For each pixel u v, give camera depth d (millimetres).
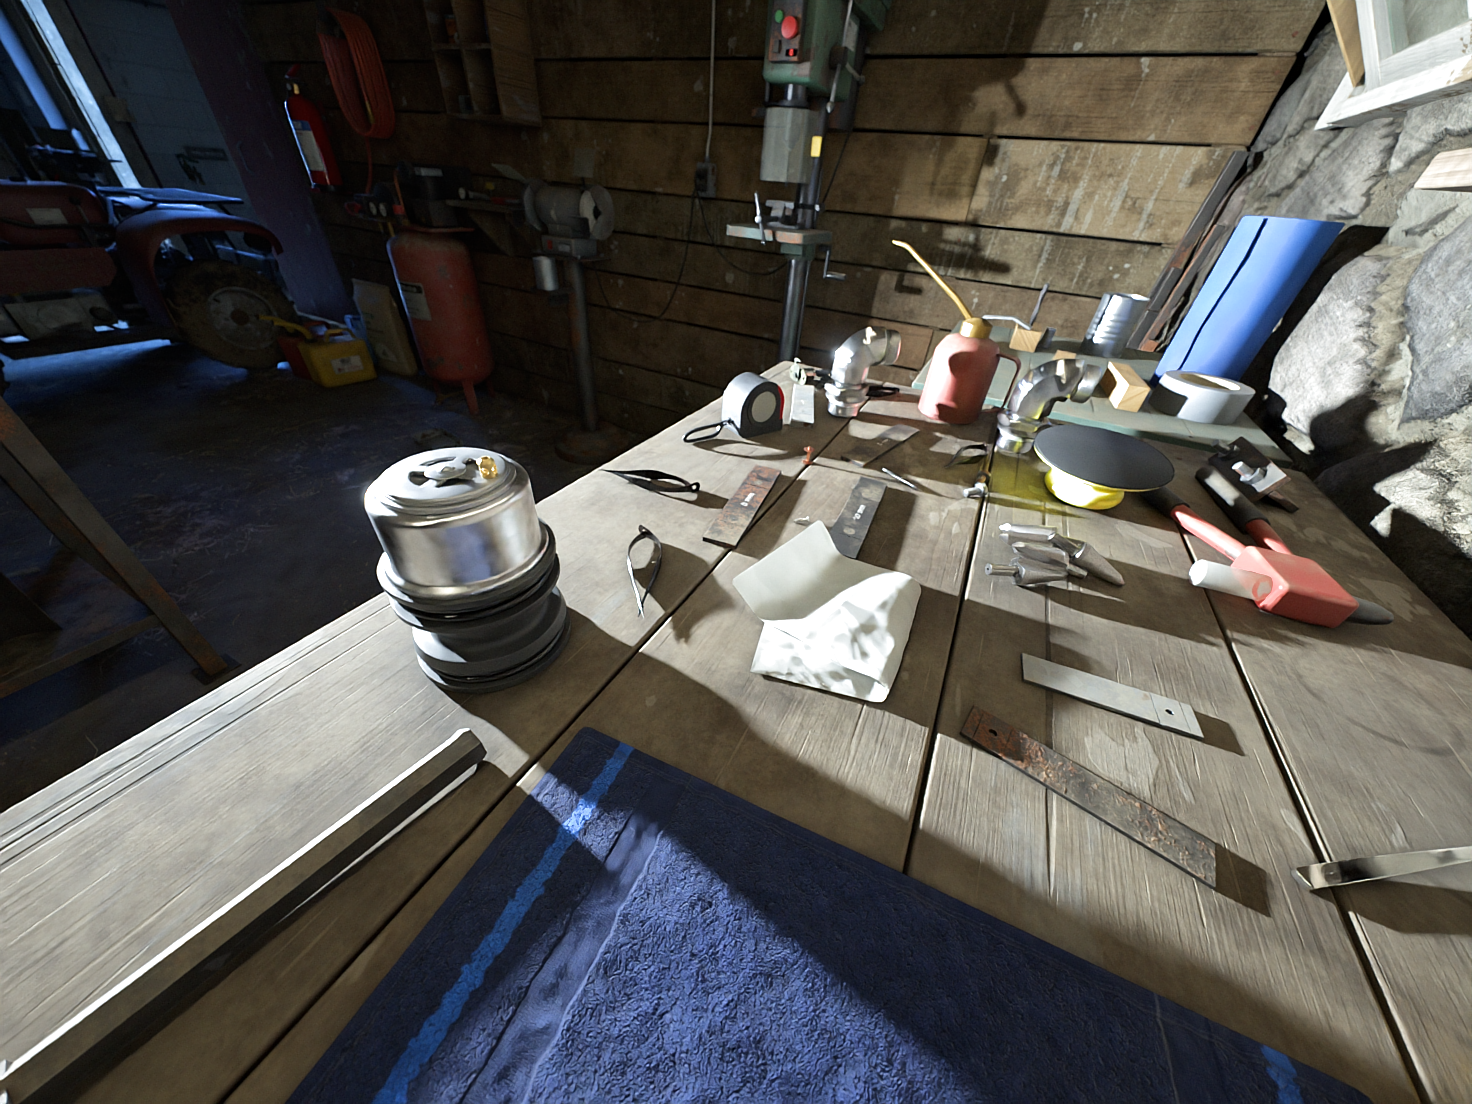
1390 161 732
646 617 341
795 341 1787
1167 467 478
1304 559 410
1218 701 317
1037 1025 182
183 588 1554
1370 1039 188
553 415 2847
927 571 406
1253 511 488
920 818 244
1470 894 233
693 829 228
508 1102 158
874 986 187
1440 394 505
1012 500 516
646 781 245
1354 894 230
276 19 2426
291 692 275
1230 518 518
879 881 216
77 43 3516
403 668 293
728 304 2098
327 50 2244
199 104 4495
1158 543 467
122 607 1179
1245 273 761
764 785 251
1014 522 480
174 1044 165
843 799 248
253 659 1360
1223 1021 189
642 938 194
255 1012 173
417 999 176
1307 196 898
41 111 3646
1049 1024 182
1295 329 777
